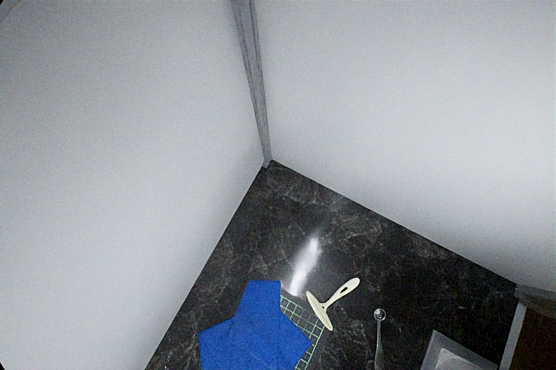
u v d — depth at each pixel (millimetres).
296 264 739
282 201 784
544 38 169
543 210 345
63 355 287
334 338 693
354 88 307
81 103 163
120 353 450
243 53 323
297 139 552
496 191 357
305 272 734
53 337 254
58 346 270
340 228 764
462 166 342
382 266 738
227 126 399
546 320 1465
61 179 176
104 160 203
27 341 223
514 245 494
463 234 575
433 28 199
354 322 703
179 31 210
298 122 472
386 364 679
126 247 296
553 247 425
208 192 466
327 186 782
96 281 274
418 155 371
